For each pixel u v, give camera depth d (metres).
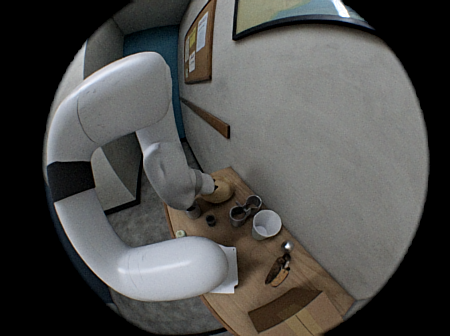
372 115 0.077
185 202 0.217
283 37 0.133
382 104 0.052
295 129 0.227
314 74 0.136
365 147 0.105
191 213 0.338
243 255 0.278
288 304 0.097
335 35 0.050
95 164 0.516
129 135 1.240
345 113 0.121
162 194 0.173
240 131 0.422
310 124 0.191
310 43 0.101
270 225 0.318
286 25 0.103
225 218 0.380
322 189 0.204
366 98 0.075
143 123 0.074
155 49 0.883
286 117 0.236
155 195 1.198
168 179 0.159
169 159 0.153
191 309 0.314
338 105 0.126
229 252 0.231
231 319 0.096
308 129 0.199
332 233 0.185
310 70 0.138
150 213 0.997
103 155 0.558
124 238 0.661
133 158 1.273
